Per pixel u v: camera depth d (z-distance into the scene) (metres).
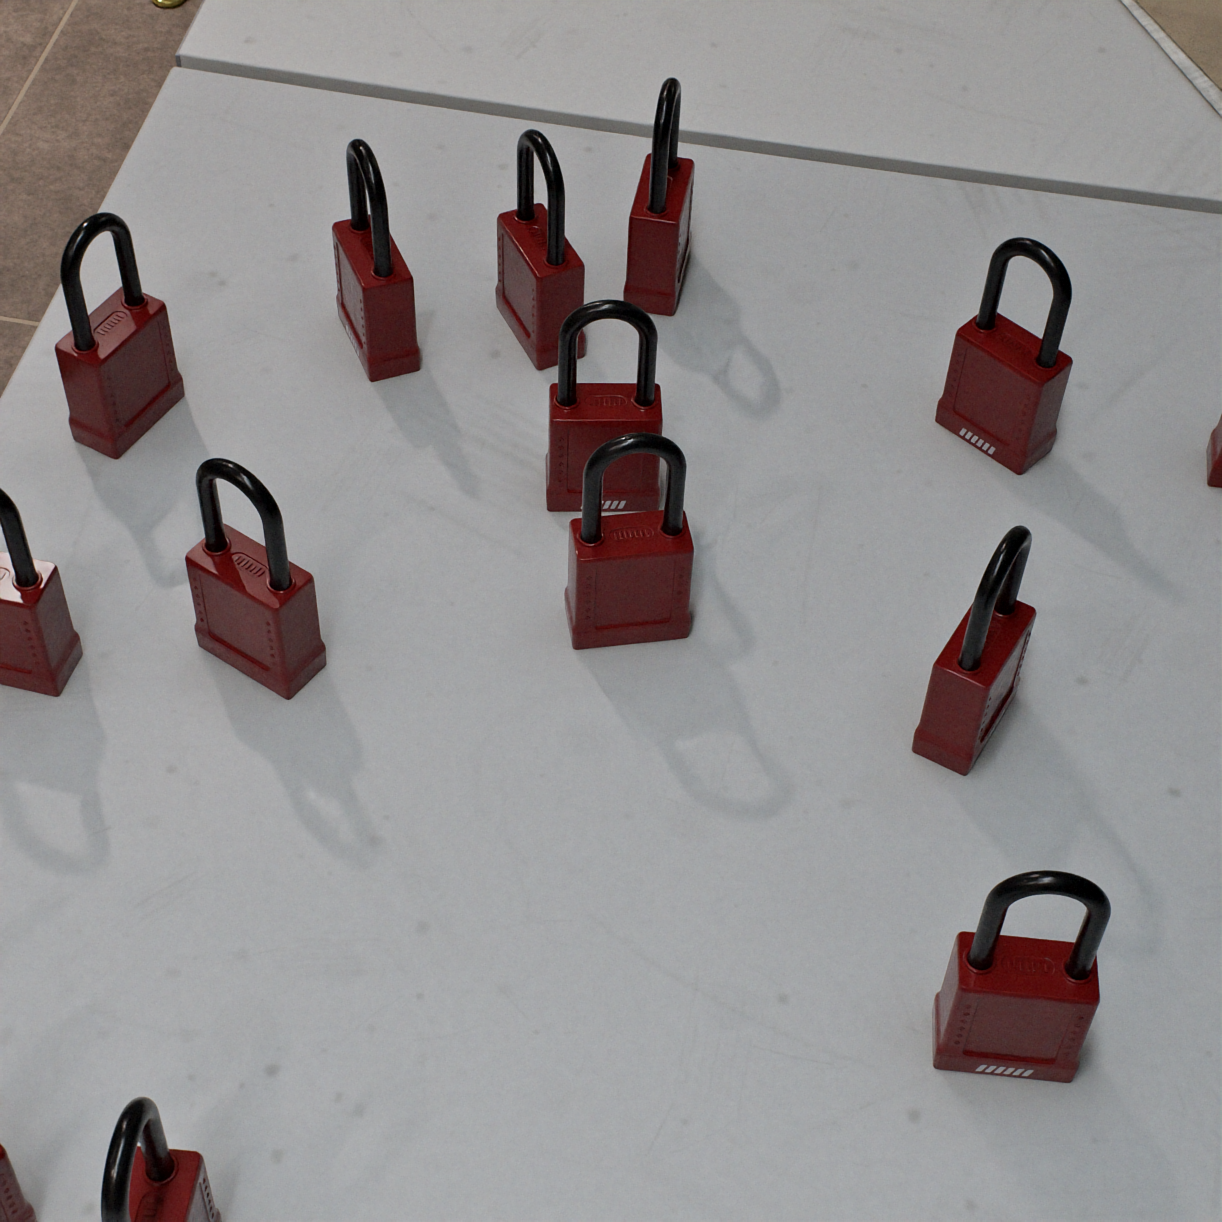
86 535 0.771
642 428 0.755
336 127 0.924
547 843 0.693
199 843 0.689
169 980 0.657
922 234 0.893
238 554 0.706
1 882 0.678
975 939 0.607
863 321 0.858
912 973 0.668
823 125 0.937
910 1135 0.633
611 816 0.701
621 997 0.658
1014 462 0.803
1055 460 0.812
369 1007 0.653
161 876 0.681
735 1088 0.641
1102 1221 0.619
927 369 0.842
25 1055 0.640
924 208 0.904
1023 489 0.802
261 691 0.729
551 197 0.778
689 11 0.986
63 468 0.791
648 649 0.746
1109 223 0.901
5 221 1.968
